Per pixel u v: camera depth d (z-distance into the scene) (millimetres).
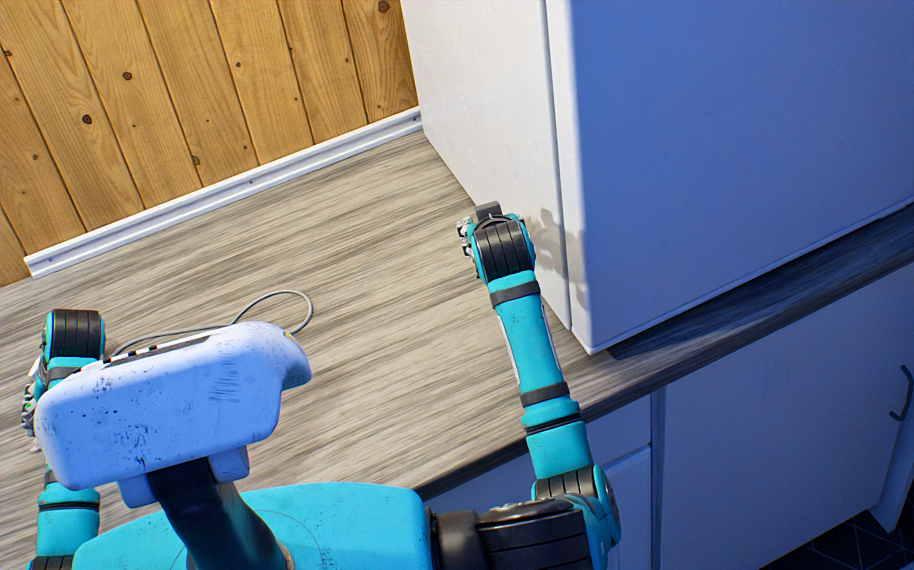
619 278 1525
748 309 1670
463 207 1877
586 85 1292
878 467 2215
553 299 1654
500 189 1690
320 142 1963
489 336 1676
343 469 1529
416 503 938
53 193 1778
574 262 1504
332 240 1847
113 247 1871
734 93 1416
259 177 1933
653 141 1398
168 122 1802
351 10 1838
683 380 1691
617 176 1405
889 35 1492
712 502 1968
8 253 1803
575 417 1330
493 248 1357
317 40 1841
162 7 1683
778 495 2075
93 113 1731
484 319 1700
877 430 2112
